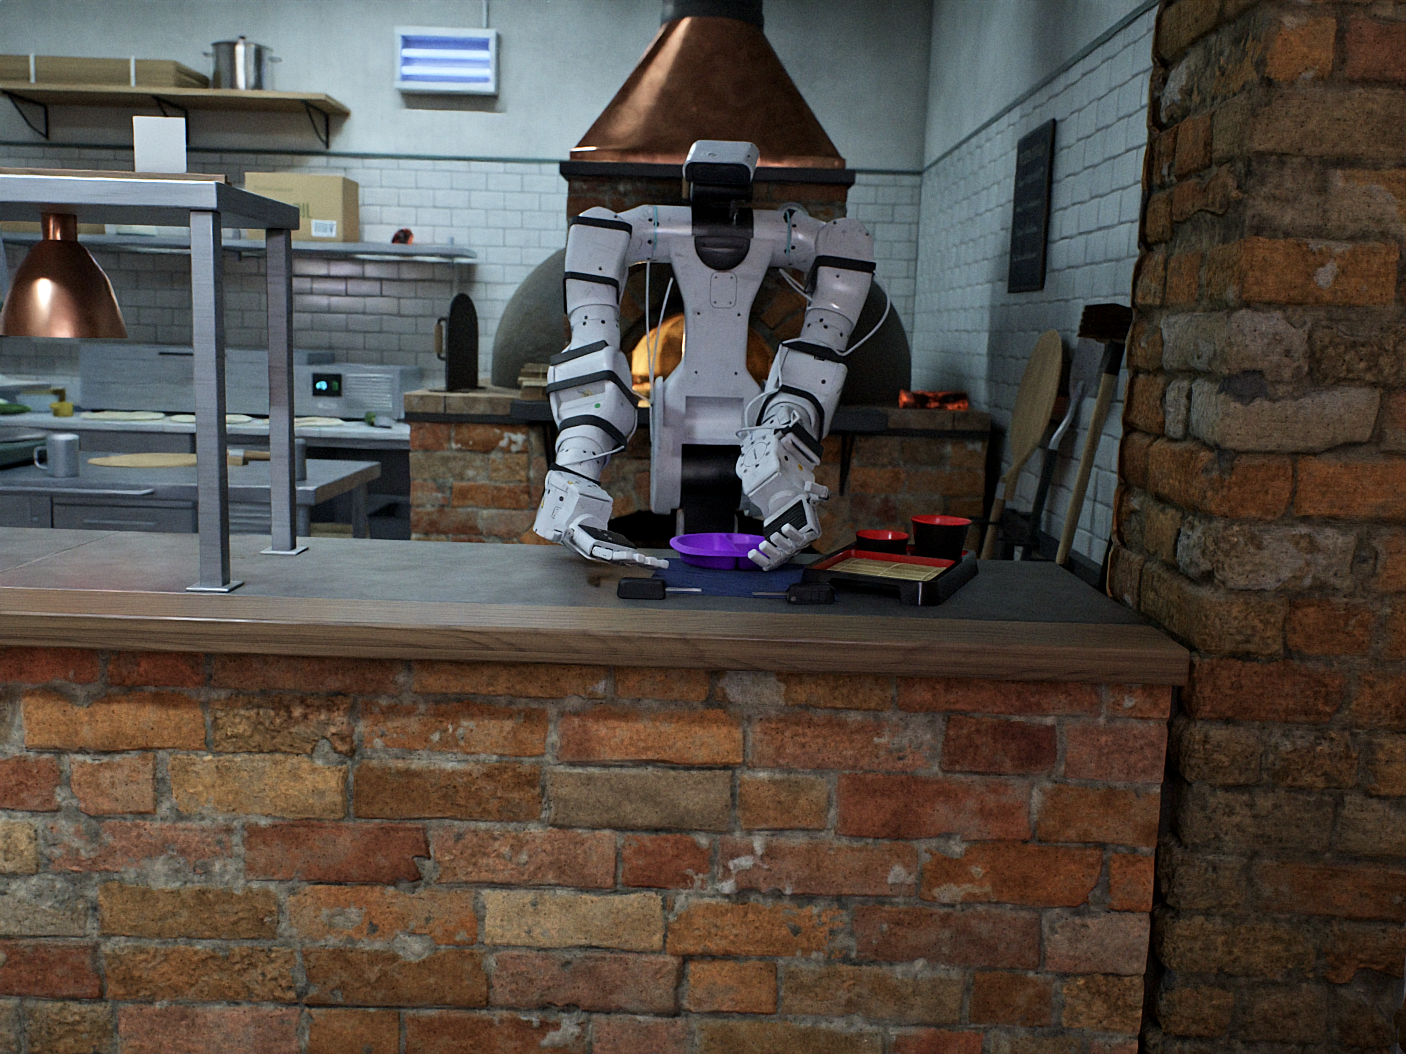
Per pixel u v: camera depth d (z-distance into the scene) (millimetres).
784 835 1562
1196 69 1596
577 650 1471
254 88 4993
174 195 1532
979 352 4057
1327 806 1536
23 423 4656
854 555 1898
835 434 3650
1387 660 1508
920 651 1468
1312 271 1436
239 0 5203
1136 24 2649
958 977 1584
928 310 5018
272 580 1690
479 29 5119
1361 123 1409
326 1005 1602
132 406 5029
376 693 1535
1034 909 1576
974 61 4323
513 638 1470
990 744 1538
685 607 1607
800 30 5205
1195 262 1568
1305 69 1402
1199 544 1514
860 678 1527
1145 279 1726
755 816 1552
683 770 1550
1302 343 1441
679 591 1701
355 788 1555
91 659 1532
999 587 1806
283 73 5246
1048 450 2796
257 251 5351
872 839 1563
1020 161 3541
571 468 1967
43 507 4709
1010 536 3273
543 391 3483
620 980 1588
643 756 1541
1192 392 1569
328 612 1515
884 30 5203
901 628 1529
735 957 1589
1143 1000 1637
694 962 1590
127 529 4724
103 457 3482
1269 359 1445
